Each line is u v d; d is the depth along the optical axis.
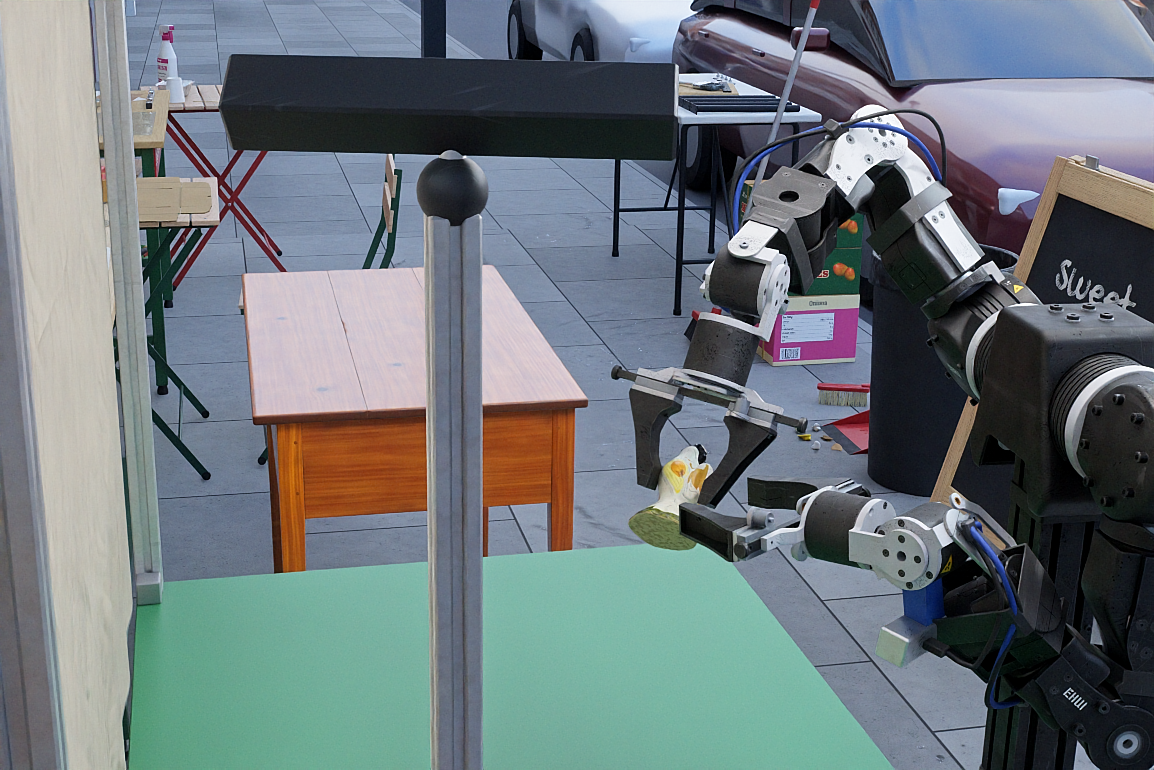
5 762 0.601
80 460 1.217
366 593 1.854
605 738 1.553
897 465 4.300
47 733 0.601
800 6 7.654
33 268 0.978
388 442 2.658
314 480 2.650
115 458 1.704
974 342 1.433
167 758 1.504
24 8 0.992
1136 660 1.218
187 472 4.372
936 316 1.488
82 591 1.161
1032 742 1.435
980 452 1.414
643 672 1.683
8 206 0.542
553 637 1.756
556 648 1.731
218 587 1.862
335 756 1.513
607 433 4.733
